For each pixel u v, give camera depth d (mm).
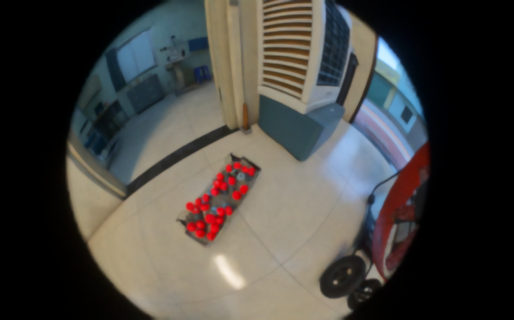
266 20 163
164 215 399
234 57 349
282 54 261
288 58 266
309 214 399
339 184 467
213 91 1392
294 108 393
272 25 175
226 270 276
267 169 547
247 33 258
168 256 278
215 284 229
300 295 168
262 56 334
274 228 380
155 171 557
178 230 365
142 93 1216
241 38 252
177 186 498
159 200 444
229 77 455
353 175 488
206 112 949
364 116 1149
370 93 3323
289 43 210
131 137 900
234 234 371
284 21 129
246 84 506
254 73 473
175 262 267
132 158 650
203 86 1730
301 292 178
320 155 591
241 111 632
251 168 499
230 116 656
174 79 1758
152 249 276
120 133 1146
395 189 165
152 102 1534
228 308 145
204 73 2023
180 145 685
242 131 714
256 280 248
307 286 193
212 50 352
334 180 484
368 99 3516
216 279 246
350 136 722
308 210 411
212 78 2275
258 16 151
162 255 272
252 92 568
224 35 250
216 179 498
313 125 359
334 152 605
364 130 827
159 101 1678
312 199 439
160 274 199
